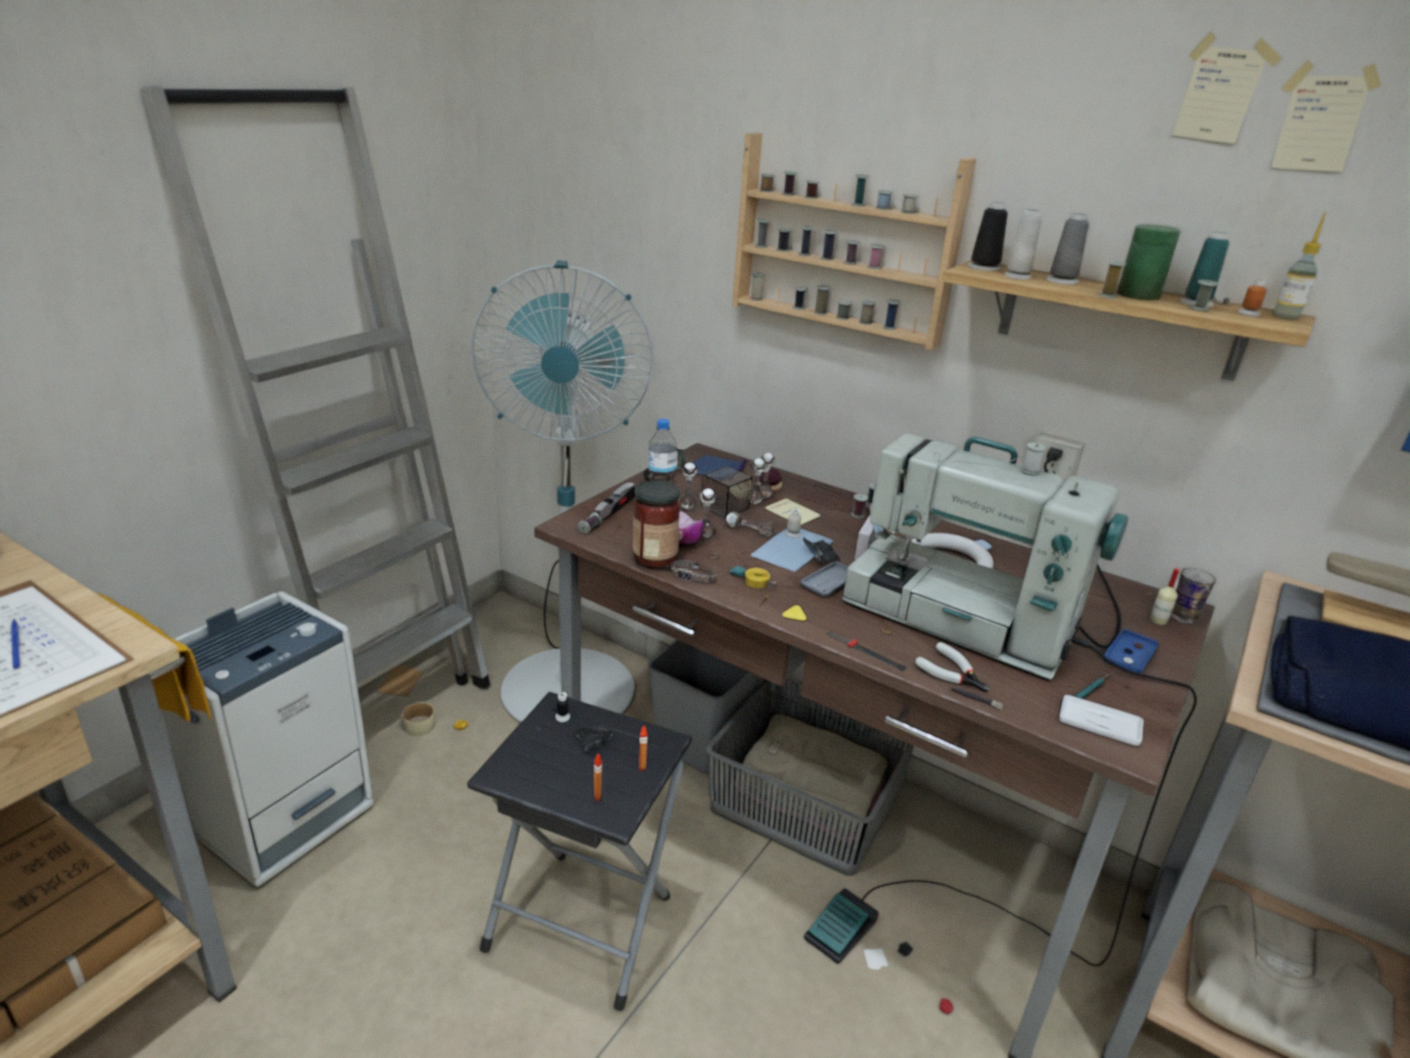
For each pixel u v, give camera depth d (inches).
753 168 76.34
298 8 74.58
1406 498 60.24
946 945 75.47
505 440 108.12
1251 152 58.11
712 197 80.72
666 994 70.12
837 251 75.98
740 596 65.83
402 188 87.88
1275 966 67.12
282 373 75.91
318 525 91.89
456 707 98.05
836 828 81.63
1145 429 67.58
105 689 51.10
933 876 81.68
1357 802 68.97
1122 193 62.87
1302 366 60.74
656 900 77.64
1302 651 54.25
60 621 54.86
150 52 66.79
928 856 83.67
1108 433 69.15
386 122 84.30
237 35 71.34
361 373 90.50
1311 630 55.70
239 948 71.60
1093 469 70.75
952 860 83.43
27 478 68.69
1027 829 86.17
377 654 89.23
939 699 57.20
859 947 74.78
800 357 81.62
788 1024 68.58
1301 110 55.97
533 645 108.72
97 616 55.93
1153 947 61.54
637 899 77.61
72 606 56.70
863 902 77.10
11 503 68.33
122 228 68.76
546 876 79.17
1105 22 59.91
